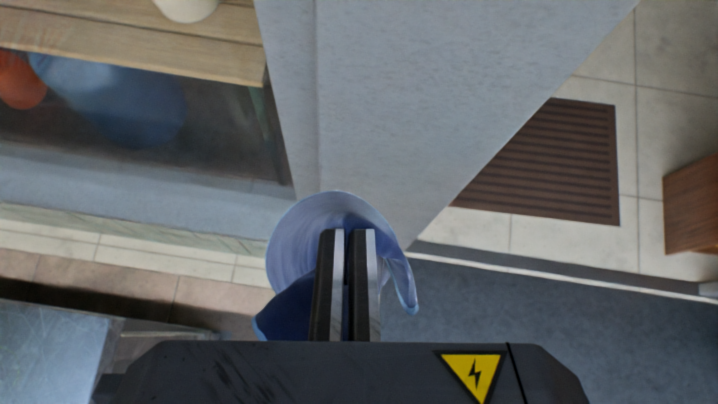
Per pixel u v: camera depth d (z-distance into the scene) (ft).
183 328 3.717
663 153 5.067
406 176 1.753
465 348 0.368
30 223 4.519
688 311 4.617
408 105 1.233
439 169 1.637
